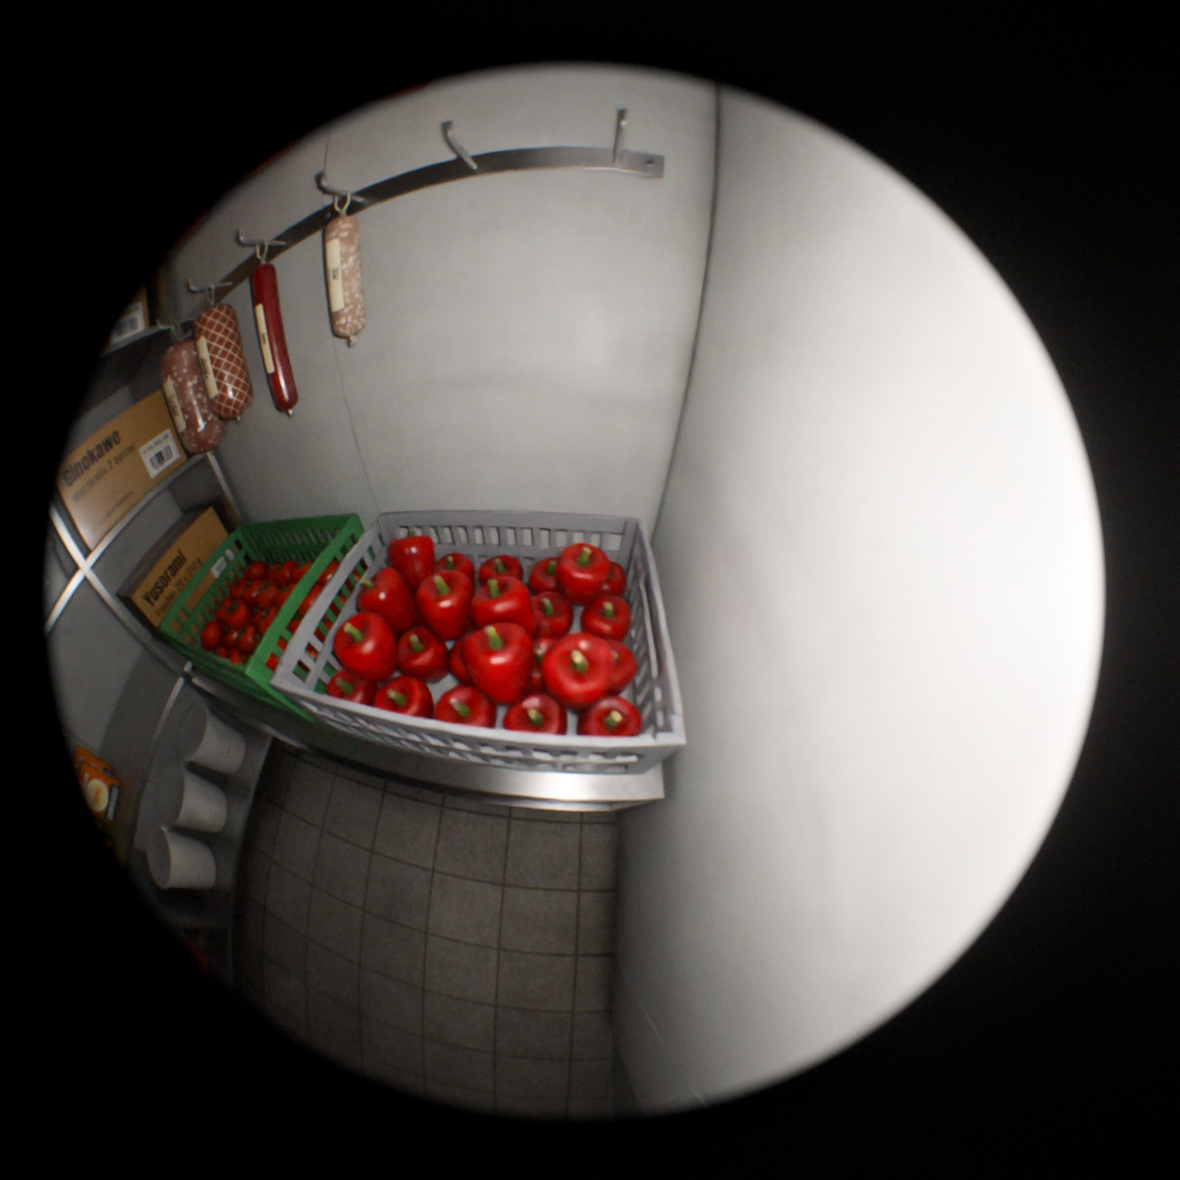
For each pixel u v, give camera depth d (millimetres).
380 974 273
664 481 513
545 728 328
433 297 281
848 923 54
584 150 103
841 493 134
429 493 542
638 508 559
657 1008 156
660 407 414
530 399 415
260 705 357
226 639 385
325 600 348
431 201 157
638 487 526
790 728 169
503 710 420
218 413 236
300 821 538
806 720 154
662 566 534
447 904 487
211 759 387
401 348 335
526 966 383
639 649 442
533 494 545
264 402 341
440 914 461
